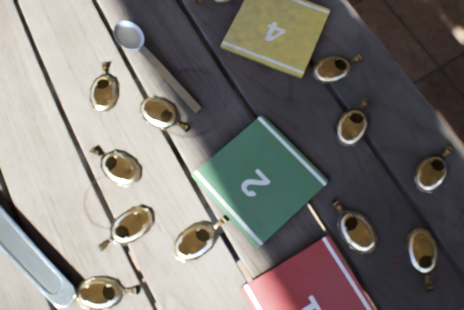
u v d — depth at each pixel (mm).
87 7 500
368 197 412
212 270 388
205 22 489
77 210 410
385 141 433
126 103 453
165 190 417
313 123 442
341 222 400
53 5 502
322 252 388
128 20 492
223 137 437
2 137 439
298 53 466
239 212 403
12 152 433
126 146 435
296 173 417
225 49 473
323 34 481
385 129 438
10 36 486
